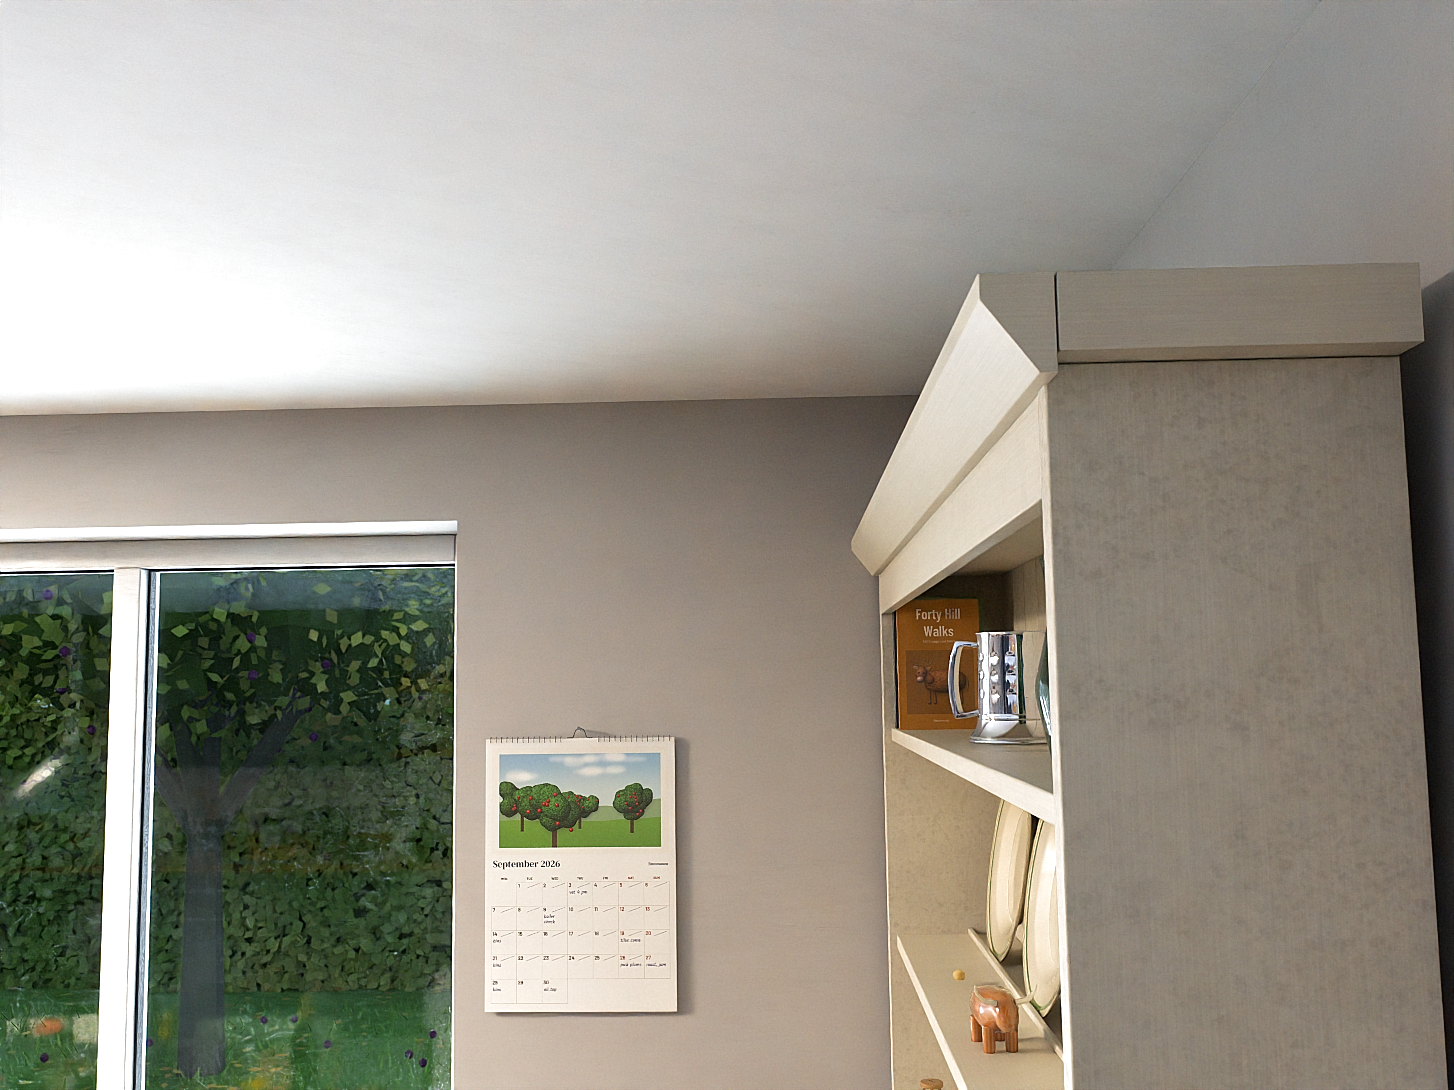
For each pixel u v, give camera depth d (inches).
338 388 80.63
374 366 75.26
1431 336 30.20
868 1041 80.78
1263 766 28.90
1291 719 28.98
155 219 51.37
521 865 82.45
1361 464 29.47
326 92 40.65
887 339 70.87
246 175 47.11
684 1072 81.06
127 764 91.83
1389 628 29.08
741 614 83.74
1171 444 29.70
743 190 49.19
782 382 80.66
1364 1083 28.15
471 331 68.14
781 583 83.82
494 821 82.80
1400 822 28.66
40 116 42.06
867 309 65.12
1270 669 29.11
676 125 43.39
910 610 77.36
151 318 64.97
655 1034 81.37
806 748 82.72
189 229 52.53
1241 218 42.37
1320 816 28.74
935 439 42.06
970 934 78.16
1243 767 28.92
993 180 48.55
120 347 70.35
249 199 49.41
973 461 40.42
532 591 84.46
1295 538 29.37
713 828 82.47
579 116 42.61
